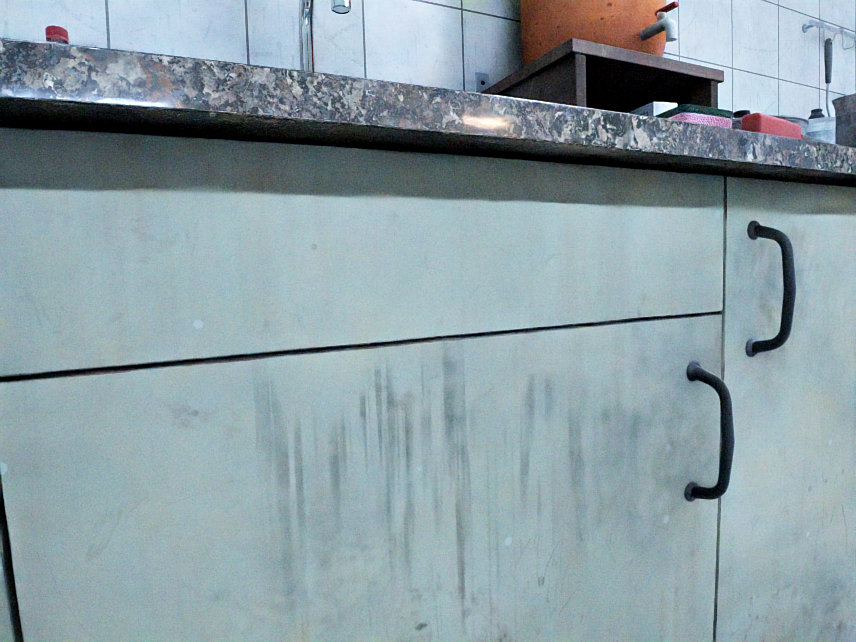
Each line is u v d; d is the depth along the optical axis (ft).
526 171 1.443
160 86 0.941
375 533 1.321
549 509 1.554
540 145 1.342
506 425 1.469
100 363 1.042
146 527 1.096
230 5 2.766
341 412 1.263
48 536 1.020
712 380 1.700
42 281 0.991
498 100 1.241
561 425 1.552
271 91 1.023
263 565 1.206
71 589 1.042
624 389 1.651
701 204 1.749
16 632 1.018
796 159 1.749
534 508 1.530
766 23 4.634
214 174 1.110
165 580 1.117
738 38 4.482
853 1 5.215
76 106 0.906
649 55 2.754
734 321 1.860
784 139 1.715
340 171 1.224
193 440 1.125
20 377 1.017
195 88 0.966
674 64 2.836
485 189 1.392
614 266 1.601
